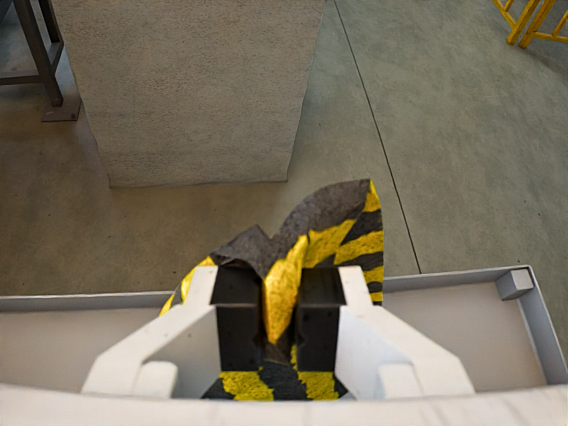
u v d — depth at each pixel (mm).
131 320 434
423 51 2025
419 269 1386
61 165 1417
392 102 1790
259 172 1430
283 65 1055
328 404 50
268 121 1224
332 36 1985
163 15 889
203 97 1114
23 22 1213
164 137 1226
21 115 1511
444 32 2150
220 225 1375
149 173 1361
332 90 1779
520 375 452
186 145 1269
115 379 61
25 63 1660
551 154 1769
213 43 972
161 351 69
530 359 463
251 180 1461
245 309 82
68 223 1306
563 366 423
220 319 83
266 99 1149
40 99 1563
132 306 434
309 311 83
